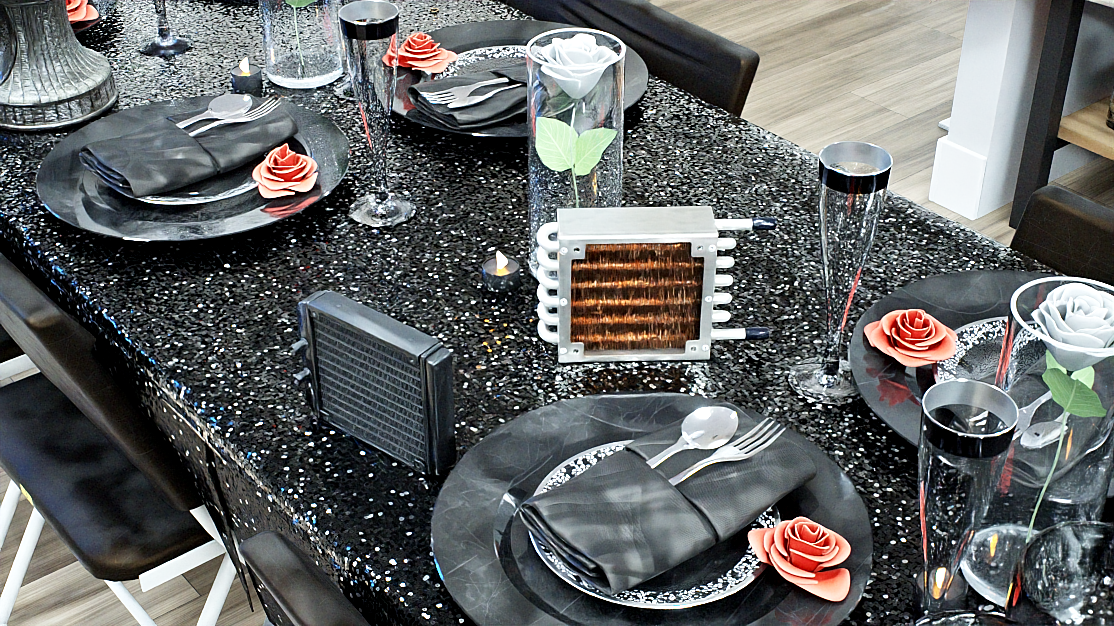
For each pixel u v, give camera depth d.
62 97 1.718
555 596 1.093
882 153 1.214
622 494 1.134
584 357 1.342
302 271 1.475
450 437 1.198
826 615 1.057
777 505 1.176
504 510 1.163
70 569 2.196
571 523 1.102
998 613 1.086
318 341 1.232
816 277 1.466
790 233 1.537
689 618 1.075
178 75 1.855
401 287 1.451
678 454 1.179
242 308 1.420
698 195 1.601
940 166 3.059
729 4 4.002
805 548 1.073
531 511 1.127
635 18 1.928
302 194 1.568
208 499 1.374
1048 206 1.518
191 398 1.302
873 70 3.651
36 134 1.722
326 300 1.213
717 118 1.755
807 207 1.581
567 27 1.930
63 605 2.134
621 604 1.086
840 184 1.187
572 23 2.013
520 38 1.915
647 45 1.915
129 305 1.422
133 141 1.611
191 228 1.511
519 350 1.363
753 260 1.493
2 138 1.713
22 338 1.452
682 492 1.143
